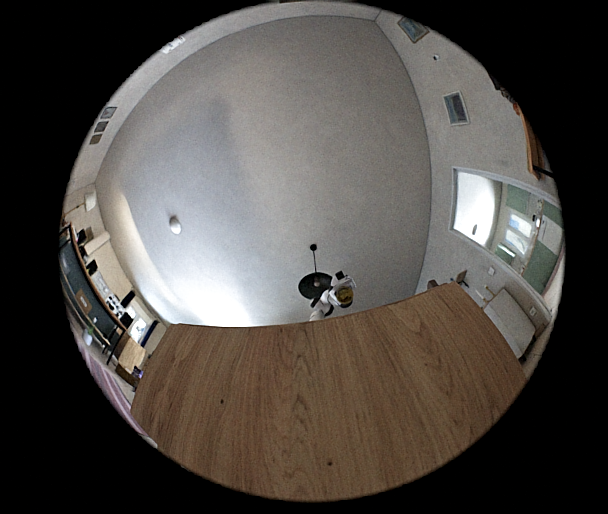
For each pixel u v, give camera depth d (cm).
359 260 234.8
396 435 6.3
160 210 170.8
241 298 269.3
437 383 10.7
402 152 153.2
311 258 229.3
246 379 18.7
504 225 171.6
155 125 91.0
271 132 141.1
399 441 5.1
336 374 18.3
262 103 118.7
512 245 147.8
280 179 171.9
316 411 13.0
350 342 23.2
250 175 166.2
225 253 219.1
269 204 186.8
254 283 250.5
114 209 138.3
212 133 129.9
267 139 145.3
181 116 101.6
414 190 179.5
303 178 172.8
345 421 10.8
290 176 170.7
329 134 145.7
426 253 229.8
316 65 89.3
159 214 173.9
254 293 262.5
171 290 263.5
